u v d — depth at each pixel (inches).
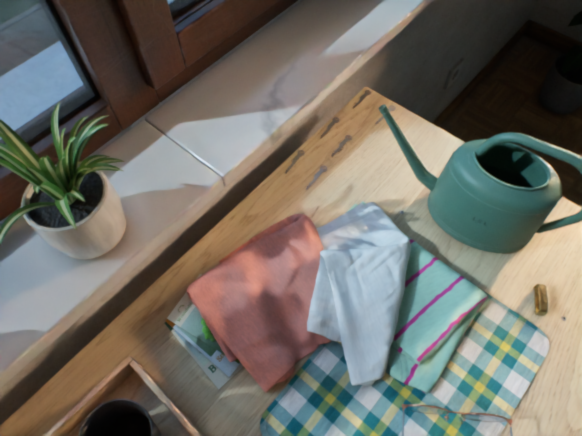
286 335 25.73
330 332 25.42
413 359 24.90
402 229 29.40
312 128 37.80
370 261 26.74
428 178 28.95
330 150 32.75
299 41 33.39
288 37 33.63
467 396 24.15
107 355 25.69
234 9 29.58
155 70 27.34
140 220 25.96
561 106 71.82
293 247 27.72
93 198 22.69
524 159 26.67
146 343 25.99
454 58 58.72
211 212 32.75
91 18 23.24
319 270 26.59
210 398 24.44
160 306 27.08
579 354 25.25
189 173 27.56
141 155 28.32
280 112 29.91
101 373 25.20
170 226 25.94
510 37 78.07
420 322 25.85
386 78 44.28
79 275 24.31
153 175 27.53
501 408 23.83
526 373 24.68
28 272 24.46
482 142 25.98
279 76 31.60
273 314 25.82
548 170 24.58
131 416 22.42
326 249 28.12
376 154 32.49
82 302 23.63
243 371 25.11
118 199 23.91
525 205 24.21
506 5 63.72
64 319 23.25
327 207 30.34
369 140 33.15
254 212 30.25
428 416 23.69
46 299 23.66
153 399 24.24
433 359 24.86
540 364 24.91
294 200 30.66
